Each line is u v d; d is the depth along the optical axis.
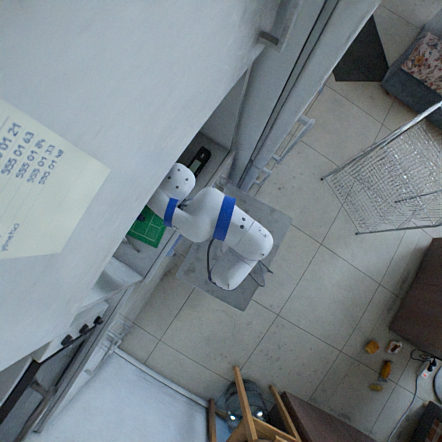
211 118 0.783
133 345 1.661
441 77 1.576
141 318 1.686
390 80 1.814
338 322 1.743
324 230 1.810
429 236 1.849
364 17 0.312
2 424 0.498
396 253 1.819
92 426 0.951
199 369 1.665
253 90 0.621
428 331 1.376
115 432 0.989
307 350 1.712
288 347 1.709
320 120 1.903
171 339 1.680
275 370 1.687
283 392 1.570
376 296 1.776
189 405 1.500
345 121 1.915
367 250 1.810
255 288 1.078
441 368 1.725
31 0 0.082
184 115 0.295
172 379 1.647
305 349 1.712
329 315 1.746
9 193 0.122
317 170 1.856
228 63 0.310
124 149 0.218
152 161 0.295
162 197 0.534
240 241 0.533
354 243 1.811
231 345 1.694
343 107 1.928
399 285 1.794
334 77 1.957
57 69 0.107
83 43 0.110
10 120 0.100
